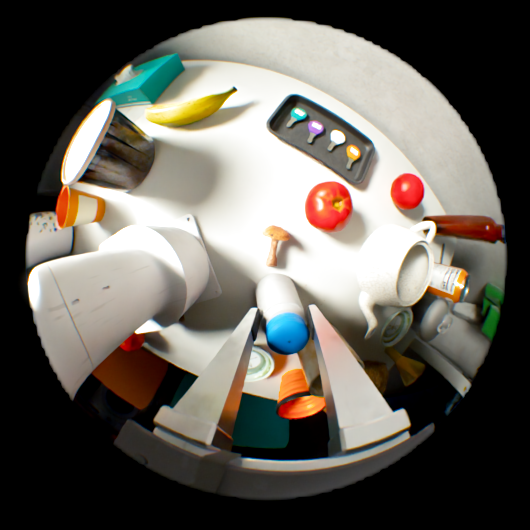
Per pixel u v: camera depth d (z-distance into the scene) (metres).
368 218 0.206
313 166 0.189
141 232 0.121
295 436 1.130
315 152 0.183
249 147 0.180
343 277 0.221
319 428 1.021
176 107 0.128
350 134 0.178
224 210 0.195
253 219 0.199
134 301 0.085
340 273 0.219
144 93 0.110
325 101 0.167
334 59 0.091
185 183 0.184
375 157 0.188
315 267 0.215
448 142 0.088
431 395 1.298
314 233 0.207
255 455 0.897
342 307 0.231
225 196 0.192
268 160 0.185
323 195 0.148
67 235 0.154
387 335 0.242
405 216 0.209
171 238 0.136
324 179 0.193
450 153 0.102
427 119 0.090
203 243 0.200
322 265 0.216
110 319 0.060
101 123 0.059
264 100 0.165
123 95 0.094
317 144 0.181
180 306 0.137
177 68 0.115
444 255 0.231
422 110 0.083
